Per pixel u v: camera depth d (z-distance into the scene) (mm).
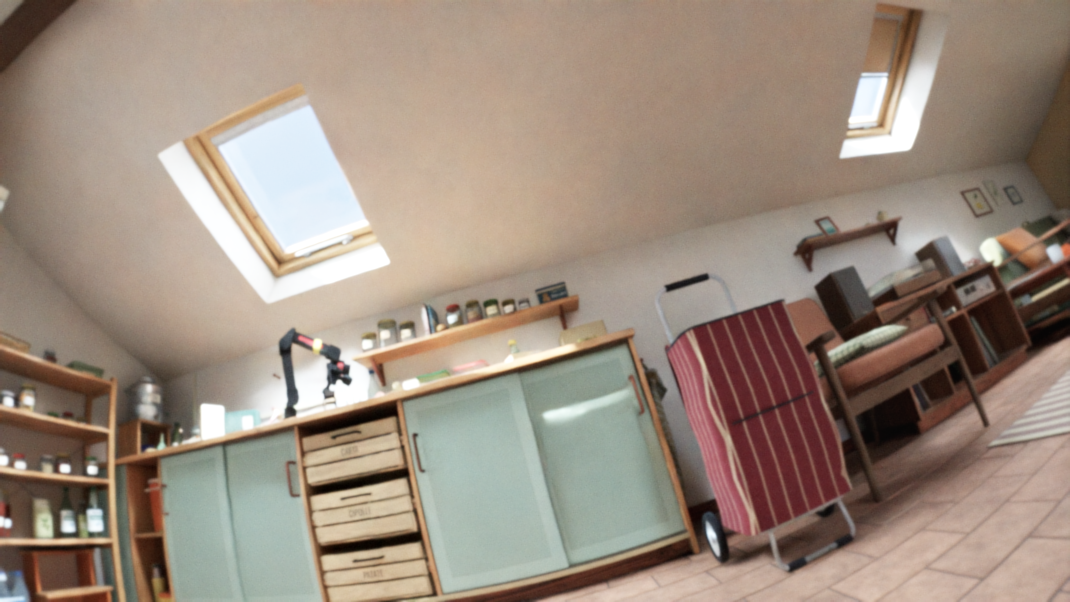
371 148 1584
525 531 1352
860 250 2226
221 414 1690
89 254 1424
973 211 2278
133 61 975
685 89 1680
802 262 2220
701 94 1710
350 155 1579
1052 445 580
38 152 988
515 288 2269
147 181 1326
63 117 963
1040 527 382
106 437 1447
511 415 1502
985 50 1591
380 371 2126
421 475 1441
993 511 538
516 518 1370
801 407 966
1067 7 1240
